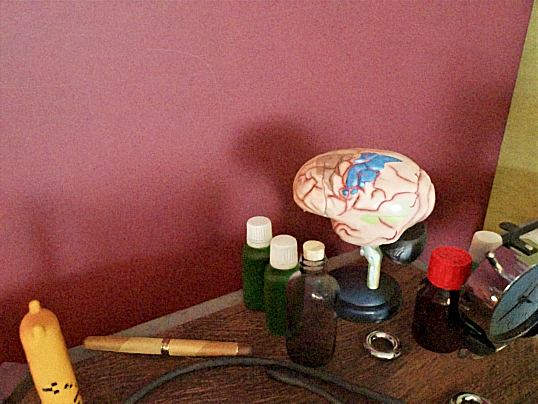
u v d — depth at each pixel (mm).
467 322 332
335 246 673
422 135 675
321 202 356
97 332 525
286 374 333
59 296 484
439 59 632
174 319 411
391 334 370
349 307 397
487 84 705
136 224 497
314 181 362
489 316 300
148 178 484
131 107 446
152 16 424
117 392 333
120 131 450
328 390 330
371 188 341
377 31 560
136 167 472
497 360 353
